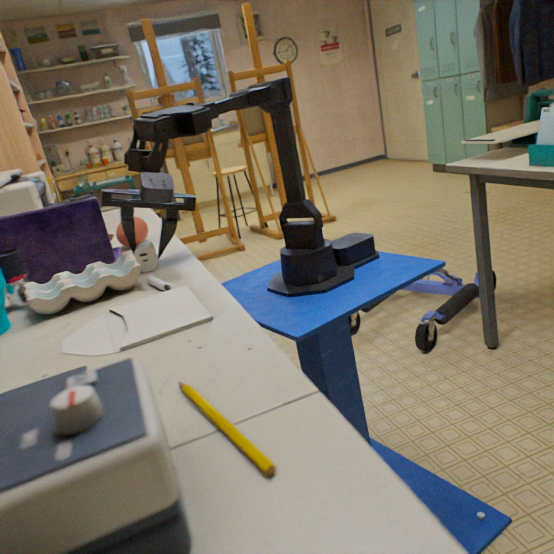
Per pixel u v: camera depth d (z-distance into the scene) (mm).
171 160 5954
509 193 4356
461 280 2611
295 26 6669
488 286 2072
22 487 262
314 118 7012
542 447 1605
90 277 807
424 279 2992
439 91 5335
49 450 284
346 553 281
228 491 342
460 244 3428
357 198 5375
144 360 554
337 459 349
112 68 6094
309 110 6965
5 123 1528
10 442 300
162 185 795
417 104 6384
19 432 308
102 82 6091
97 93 6000
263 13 6508
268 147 4665
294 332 991
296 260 1178
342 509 309
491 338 2136
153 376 515
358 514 304
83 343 633
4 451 293
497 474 1537
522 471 1532
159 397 474
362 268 1250
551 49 4242
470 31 4748
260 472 353
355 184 6111
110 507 270
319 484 331
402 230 3984
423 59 5436
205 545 305
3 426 319
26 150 1559
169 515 281
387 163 7031
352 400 1316
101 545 272
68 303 801
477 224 2005
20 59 5662
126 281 785
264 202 6217
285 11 6589
